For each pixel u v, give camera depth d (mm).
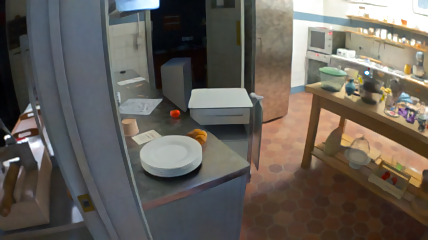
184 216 899
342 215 1666
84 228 679
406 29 2735
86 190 497
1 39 3186
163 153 995
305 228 1613
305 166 2313
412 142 1216
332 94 1807
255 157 2009
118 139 515
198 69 5390
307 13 4058
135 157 1046
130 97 1831
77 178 476
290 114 3658
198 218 945
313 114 2091
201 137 1123
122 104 1685
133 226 607
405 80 2631
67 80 401
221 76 3208
